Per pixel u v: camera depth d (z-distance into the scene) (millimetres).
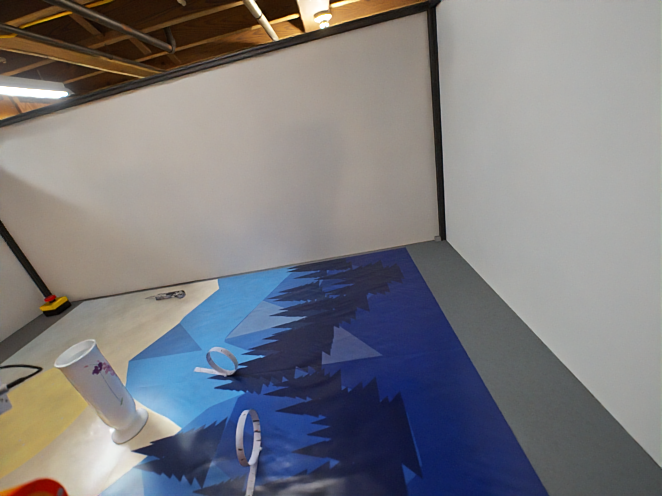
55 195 1056
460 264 885
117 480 490
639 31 294
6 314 1085
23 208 1083
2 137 974
